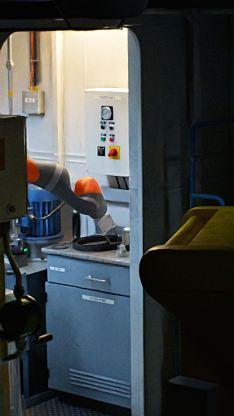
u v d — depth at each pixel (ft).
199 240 11.932
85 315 18.173
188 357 11.796
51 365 18.828
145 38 15.561
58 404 18.910
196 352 11.764
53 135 19.953
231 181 17.784
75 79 19.440
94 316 18.056
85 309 18.153
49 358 18.831
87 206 16.714
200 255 11.449
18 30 4.504
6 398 13.974
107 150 18.574
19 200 12.630
